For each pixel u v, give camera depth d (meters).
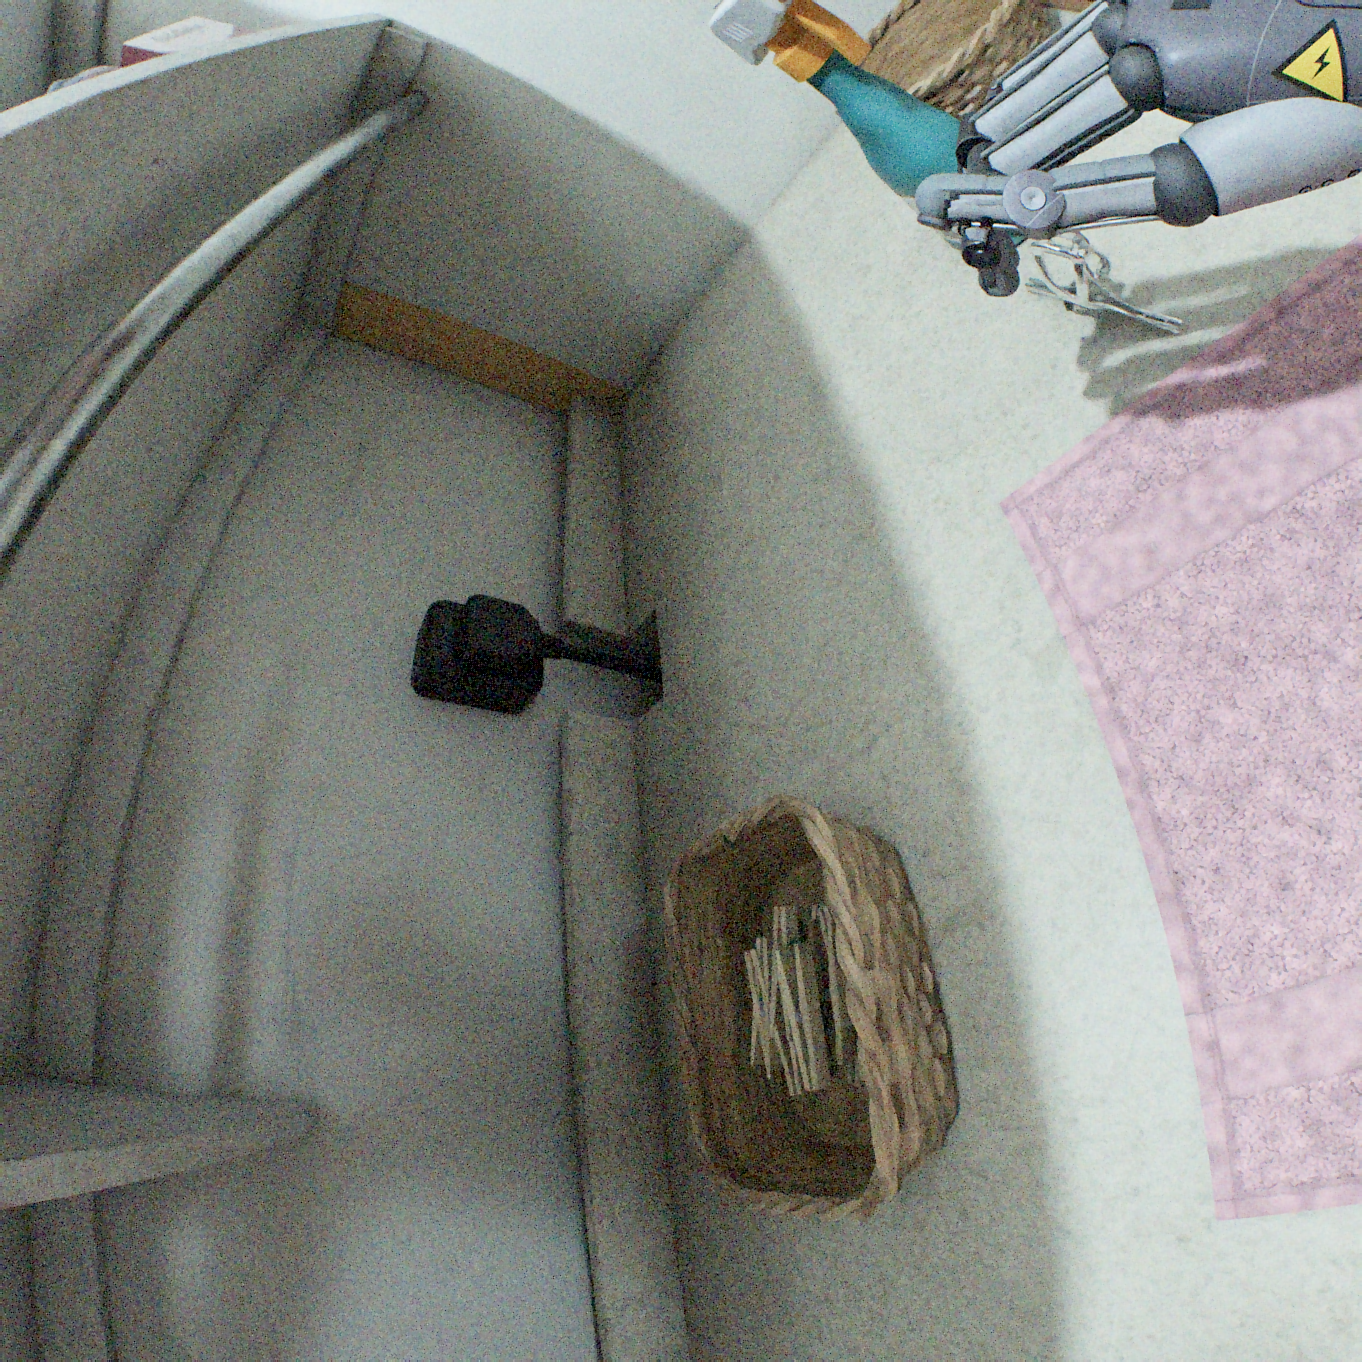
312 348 0.582
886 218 0.391
